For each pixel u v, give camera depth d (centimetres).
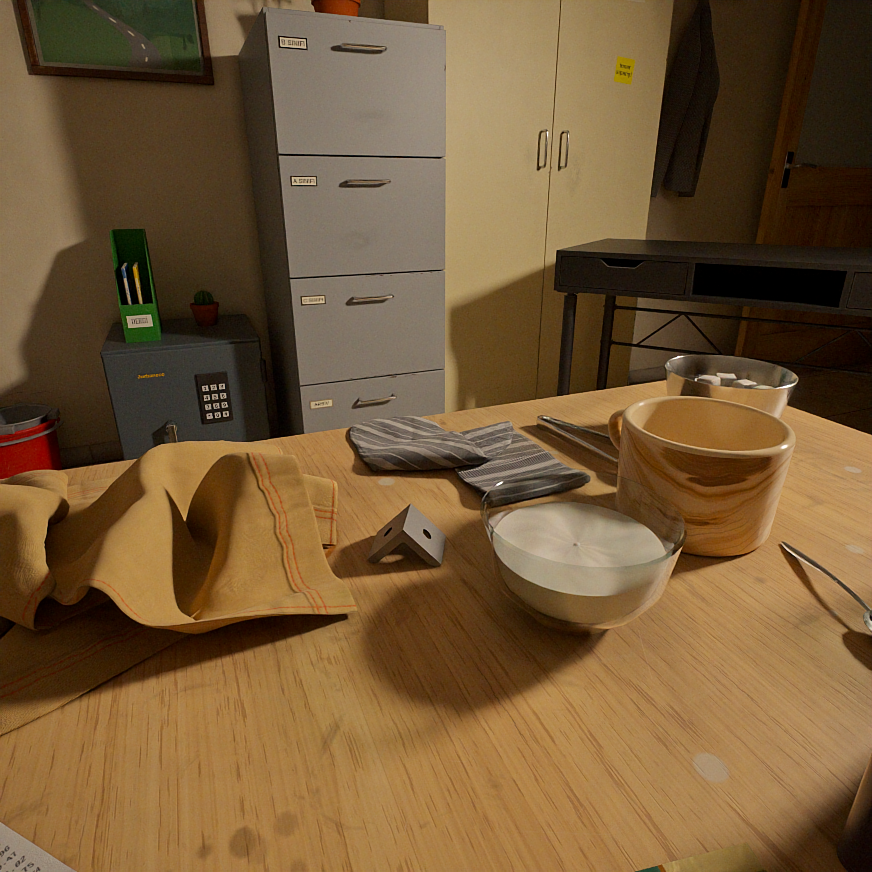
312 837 20.3
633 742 23.7
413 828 20.5
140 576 27.5
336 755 23.2
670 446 34.0
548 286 220.0
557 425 54.5
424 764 22.8
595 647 28.6
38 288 192.9
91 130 184.2
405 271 175.2
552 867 19.4
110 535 28.3
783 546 36.7
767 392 46.5
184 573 31.8
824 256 155.6
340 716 24.9
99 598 29.9
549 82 193.9
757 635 29.4
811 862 19.5
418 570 34.5
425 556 34.6
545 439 52.5
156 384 175.7
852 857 19.0
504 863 19.5
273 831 20.5
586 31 192.9
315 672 27.2
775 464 33.5
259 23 148.2
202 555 34.7
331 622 30.3
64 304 197.2
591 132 205.6
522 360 226.7
